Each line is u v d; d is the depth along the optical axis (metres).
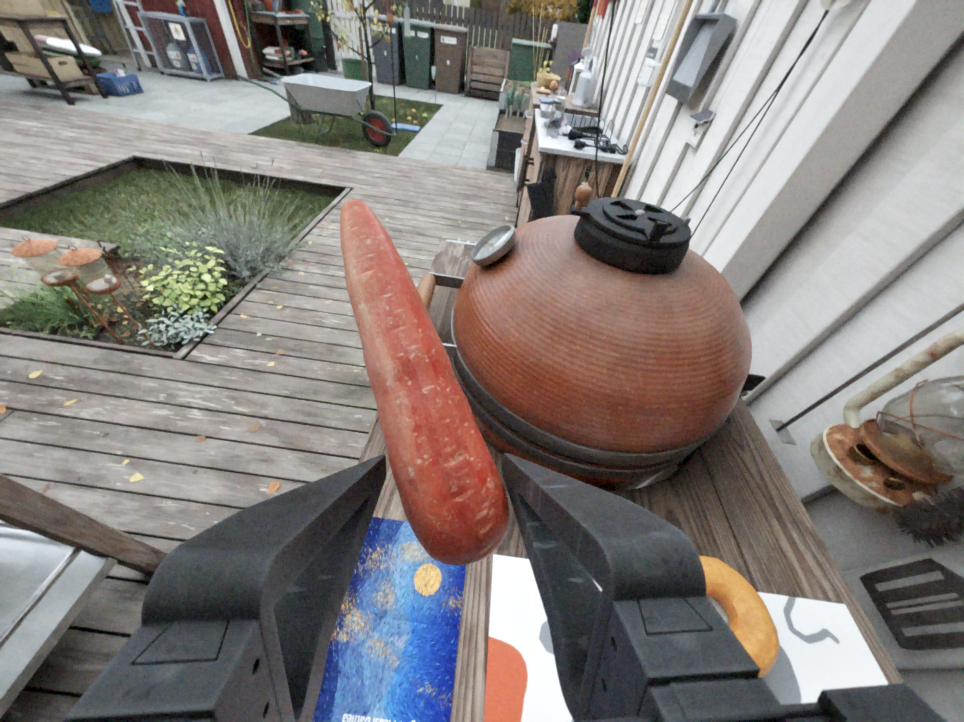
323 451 1.375
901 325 0.538
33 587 0.818
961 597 0.386
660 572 0.065
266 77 6.049
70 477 1.208
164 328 1.709
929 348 0.429
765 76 0.909
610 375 0.344
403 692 0.290
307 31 6.840
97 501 1.164
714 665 0.054
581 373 0.349
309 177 3.299
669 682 0.053
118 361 1.574
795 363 0.702
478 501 0.115
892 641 0.478
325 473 1.314
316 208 3.161
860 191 0.628
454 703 0.289
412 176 3.605
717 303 0.386
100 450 1.285
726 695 0.051
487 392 0.422
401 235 2.689
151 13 5.135
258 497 1.228
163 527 1.131
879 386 0.476
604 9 2.436
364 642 0.310
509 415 0.407
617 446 0.374
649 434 0.364
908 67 0.527
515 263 0.415
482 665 0.308
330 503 0.086
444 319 0.640
